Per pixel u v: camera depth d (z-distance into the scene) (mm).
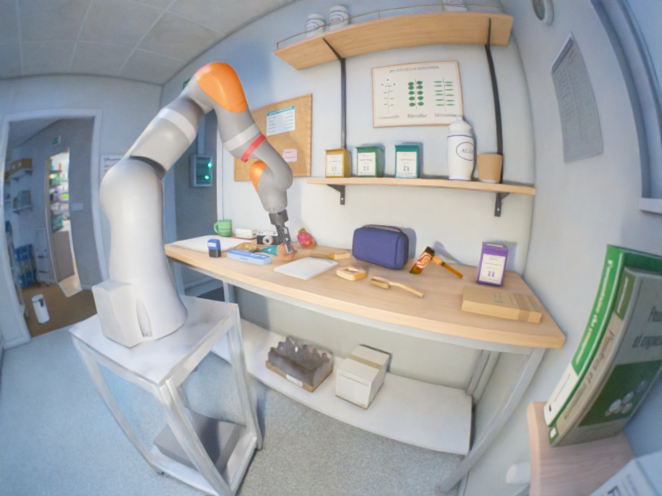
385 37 777
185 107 522
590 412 83
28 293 1648
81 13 436
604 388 77
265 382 1076
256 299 1610
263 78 1277
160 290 513
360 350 1075
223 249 1085
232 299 1667
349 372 921
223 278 909
